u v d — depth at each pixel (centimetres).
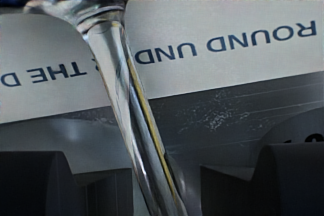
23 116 52.7
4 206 11.3
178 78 50.5
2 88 50.8
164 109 54.4
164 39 48.1
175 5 46.2
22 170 11.5
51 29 47.3
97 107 52.3
